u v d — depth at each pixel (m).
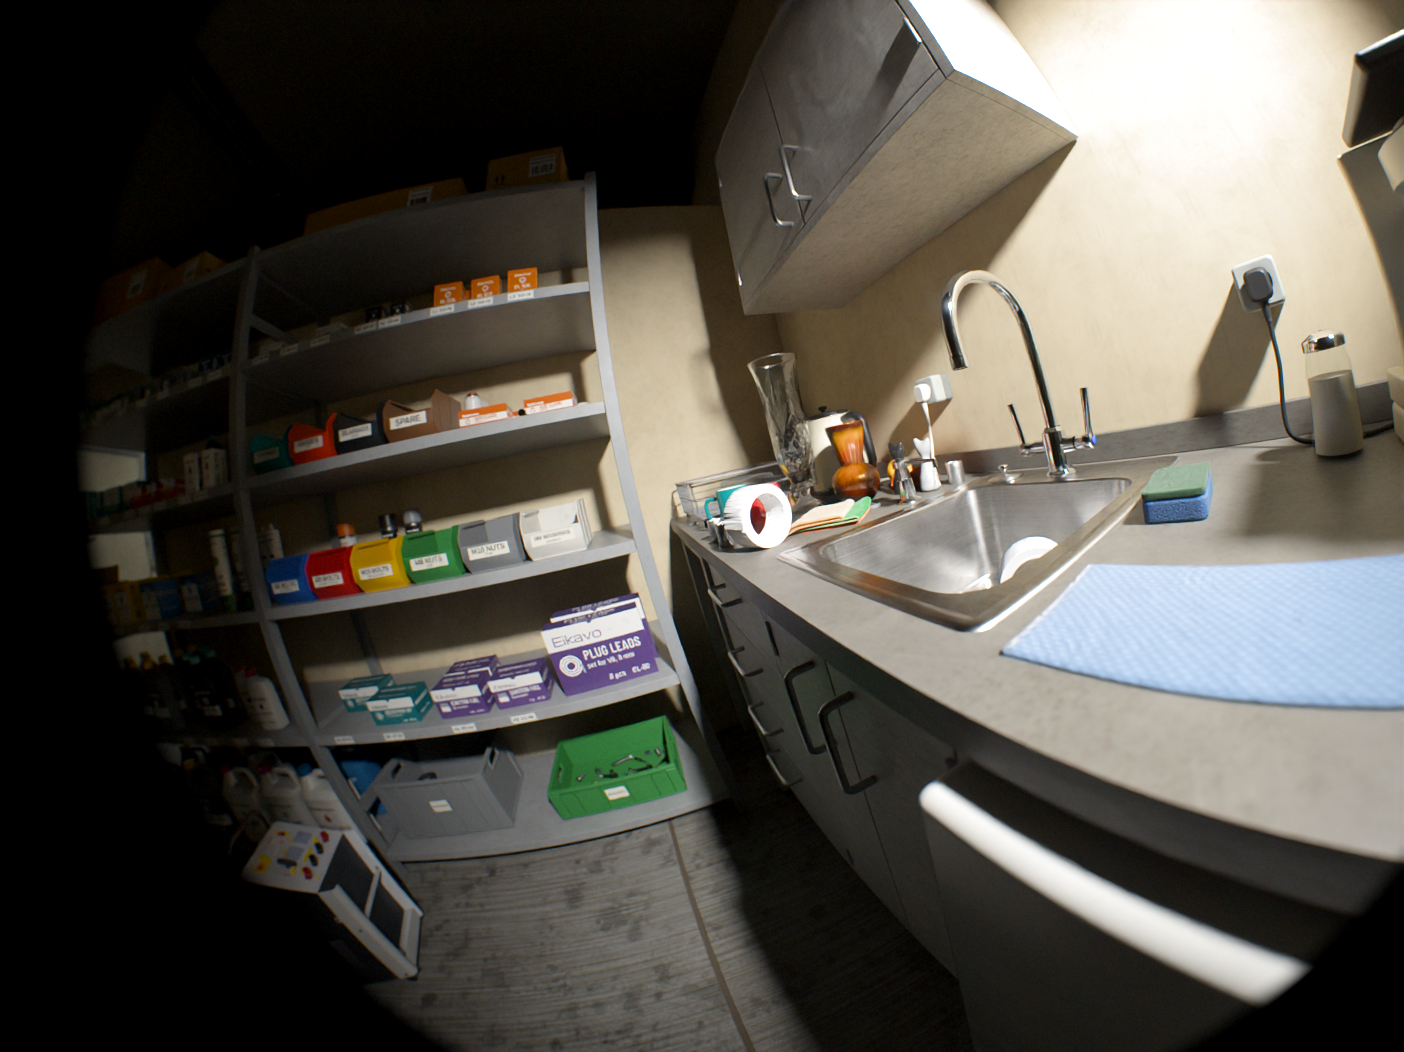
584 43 1.445
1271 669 0.094
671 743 1.037
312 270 0.646
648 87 1.930
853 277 1.039
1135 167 0.465
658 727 1.113
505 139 1.849
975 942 0.124
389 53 0.857
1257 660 0.105
